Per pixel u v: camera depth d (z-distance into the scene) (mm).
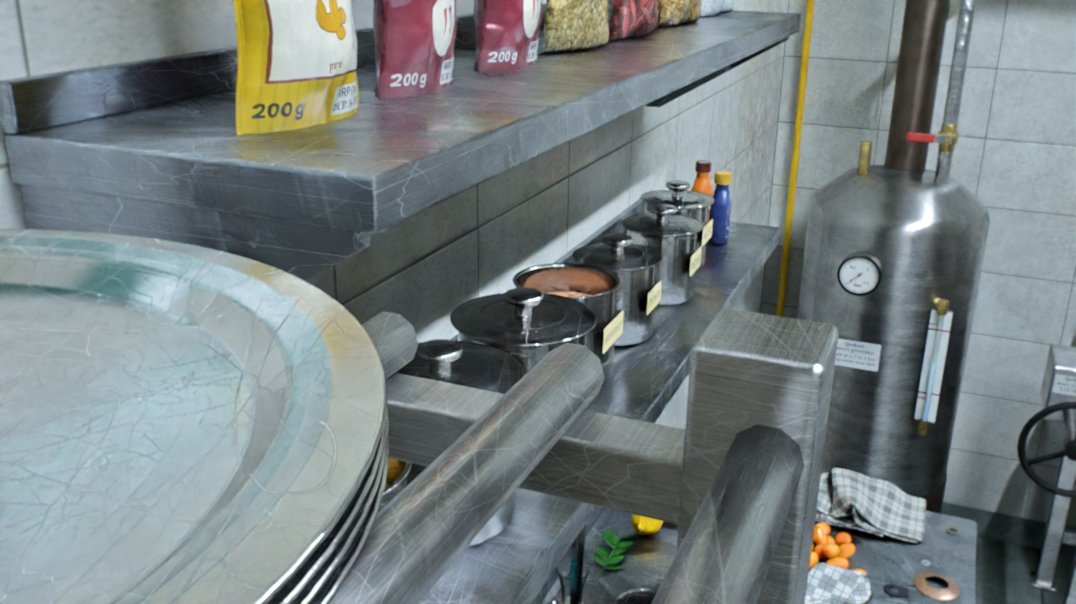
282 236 522
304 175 497
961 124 2889
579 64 915
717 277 1471
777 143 3111
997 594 2968
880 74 2932
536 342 882
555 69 878
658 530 1752
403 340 357
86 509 209
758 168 2897
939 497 2836
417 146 550
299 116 594
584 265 1144
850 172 2707
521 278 1118
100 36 634
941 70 2864
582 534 1428
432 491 249
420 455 346
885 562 1669
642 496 316
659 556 1678
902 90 2642
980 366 3085
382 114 646
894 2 2856
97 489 217
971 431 3159
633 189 1768
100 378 271
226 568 173
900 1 2849
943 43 2605
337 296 933
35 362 280
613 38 1143
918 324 2573
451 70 774
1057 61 2743
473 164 581
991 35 2786
